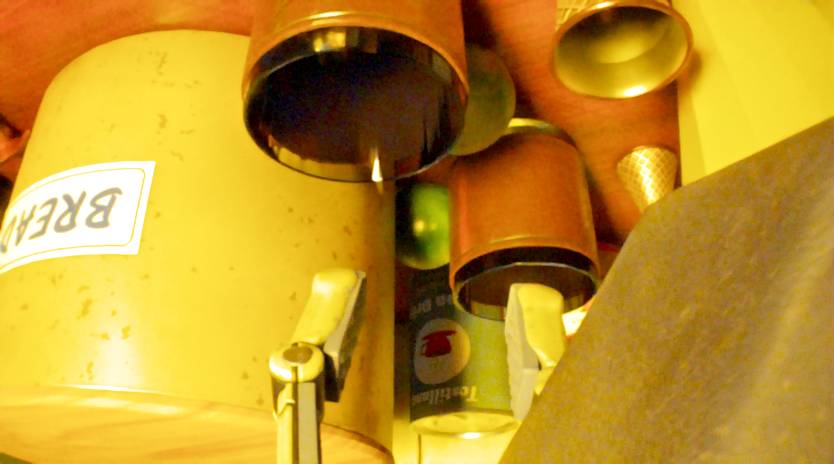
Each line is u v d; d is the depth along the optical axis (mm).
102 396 255
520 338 161
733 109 221
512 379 162
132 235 289
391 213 403
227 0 332
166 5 333
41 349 268
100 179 303
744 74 223
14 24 338
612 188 479
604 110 405
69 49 358
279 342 291
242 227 304
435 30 245
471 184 404
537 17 341
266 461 307
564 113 408
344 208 347
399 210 452
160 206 297
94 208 296
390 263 387
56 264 287
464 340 540
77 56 363
